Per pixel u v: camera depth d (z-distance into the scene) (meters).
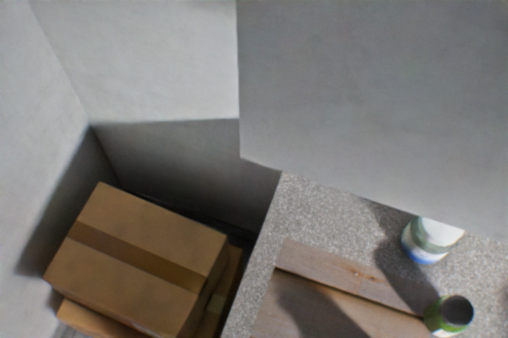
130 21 1.048
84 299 1.396
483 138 0.391
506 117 0.362
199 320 1.557
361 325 0.977
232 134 1.317
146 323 1.360
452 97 0.363
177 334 1.358
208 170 1.564
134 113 1.400
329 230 1.044
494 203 0.465
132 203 1.478
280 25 0.359
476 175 0.436
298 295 0.996
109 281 1.399
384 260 1.023
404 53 0.342
